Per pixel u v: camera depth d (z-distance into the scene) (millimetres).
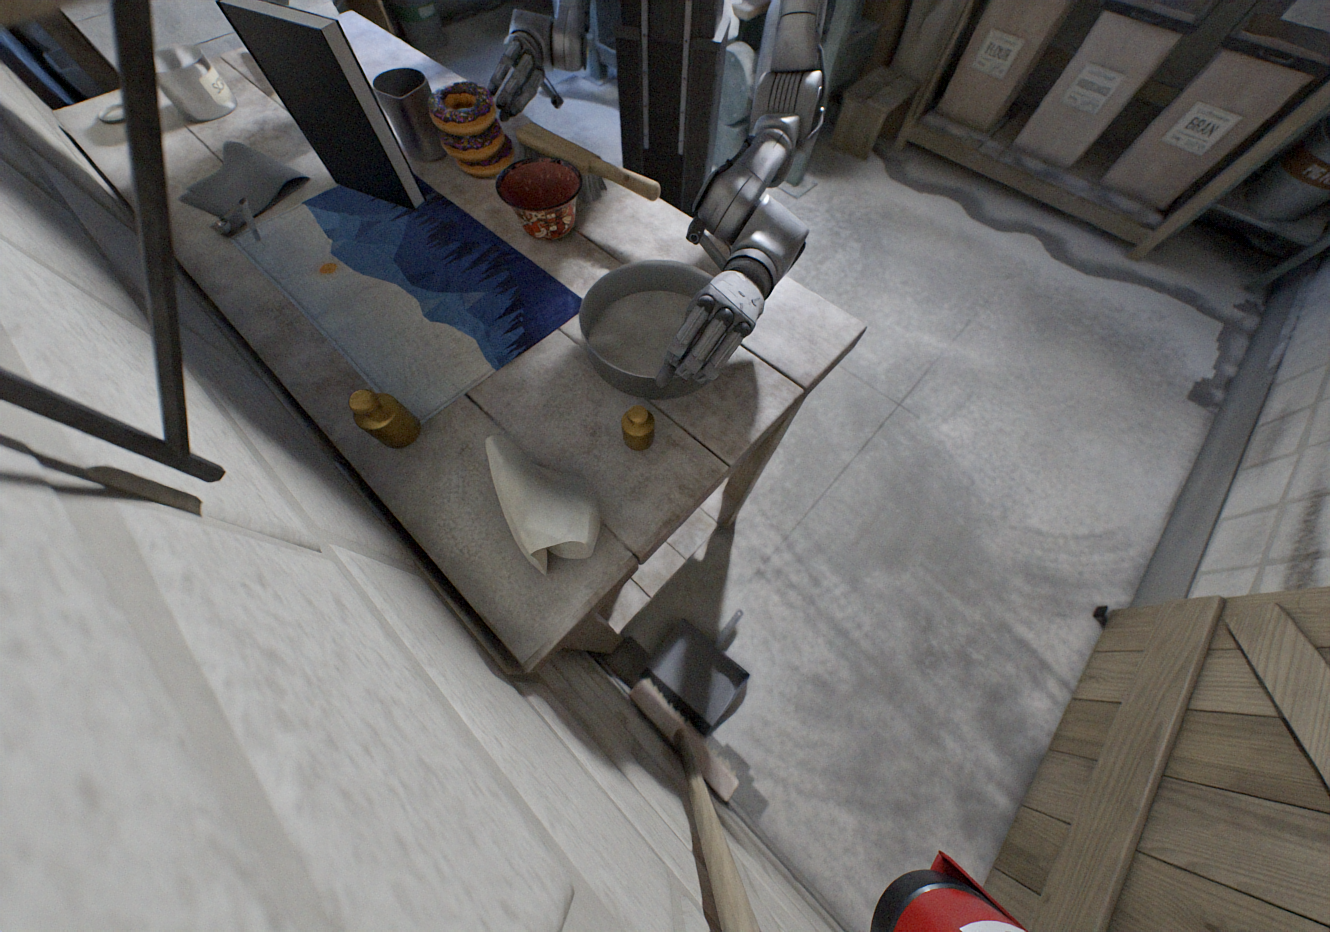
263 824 118
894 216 2034
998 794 1081
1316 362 1376
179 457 189
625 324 589
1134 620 1175
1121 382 1637
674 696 1157
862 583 1299
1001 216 2038
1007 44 1840
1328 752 681
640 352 569
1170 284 1861
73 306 265
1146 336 1738
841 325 600
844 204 2064
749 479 1001
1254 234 2001
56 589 119
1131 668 1081
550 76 2532
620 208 700
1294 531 1047
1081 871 839
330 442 548
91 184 614
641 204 705
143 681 119
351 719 171
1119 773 910
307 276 622
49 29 897
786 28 593
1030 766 1107
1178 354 1700
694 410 536
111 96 816
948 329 1738
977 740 1130
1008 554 1345
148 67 120
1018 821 1036
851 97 2048
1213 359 1689
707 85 909
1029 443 1517
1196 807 781
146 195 135
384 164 627
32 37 1641
